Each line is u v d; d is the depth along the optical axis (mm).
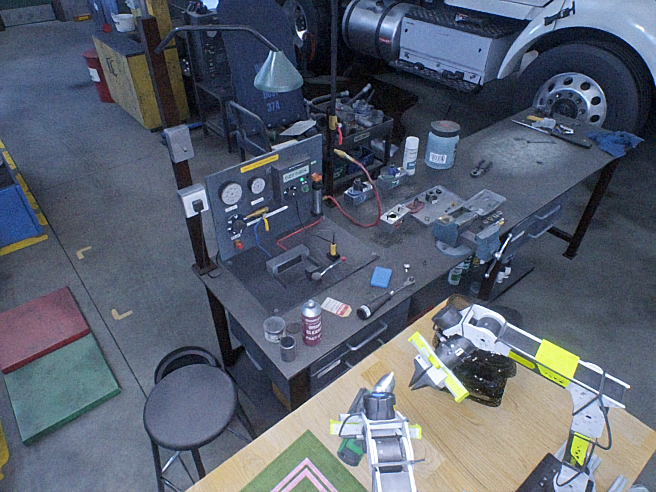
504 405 1395
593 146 2637
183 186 1586
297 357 1503
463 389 1009
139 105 4453
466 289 2676
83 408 2219
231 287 1762
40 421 2162
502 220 2081
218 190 1664
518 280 2768
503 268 2655
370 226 2042
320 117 3290
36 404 2231
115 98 5060
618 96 3419
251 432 1734
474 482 1220
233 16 3037
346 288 1752
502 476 1232
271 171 1780
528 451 1284
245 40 3135
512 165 2477
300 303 1684
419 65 4700
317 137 1856
